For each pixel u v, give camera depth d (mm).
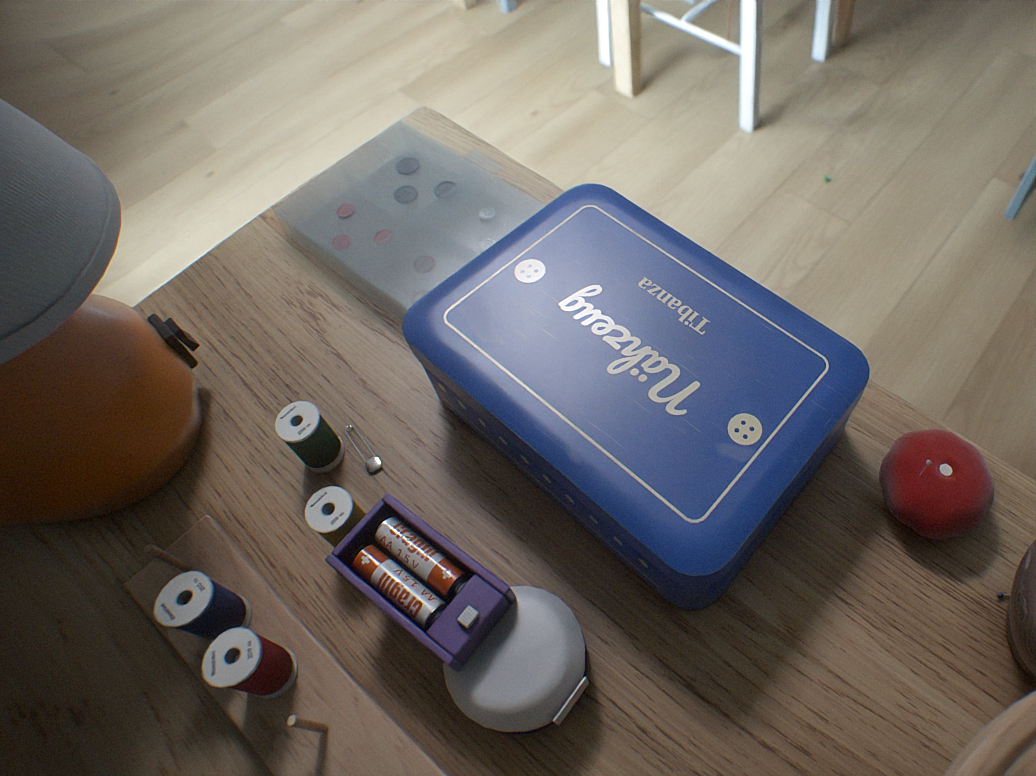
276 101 1829
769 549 401
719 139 1803
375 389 451
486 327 392
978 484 390
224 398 441
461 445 431
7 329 270
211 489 405
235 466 414
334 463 417
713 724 348
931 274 1568
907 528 411
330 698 331
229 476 410
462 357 380
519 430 358
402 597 323
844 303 1511
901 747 343
